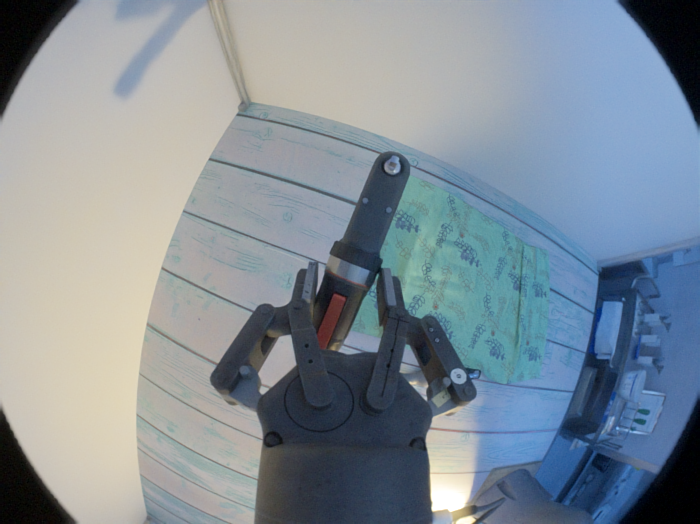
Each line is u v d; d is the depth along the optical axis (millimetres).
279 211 526
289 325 146
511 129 375
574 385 540
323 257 522
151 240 422
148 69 215
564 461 1332
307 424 96
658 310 604
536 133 347
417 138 533
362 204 182
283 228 522
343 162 553
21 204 86
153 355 455
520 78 257
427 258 539
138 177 322
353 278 172
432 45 277
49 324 163
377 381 108
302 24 293
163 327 468
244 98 518
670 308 491
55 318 178
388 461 67
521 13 144
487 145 453
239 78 446
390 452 70
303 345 121
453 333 523
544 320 551
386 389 105
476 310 535
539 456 497
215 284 494
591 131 250
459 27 223
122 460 312
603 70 129
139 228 372
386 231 183
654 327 607
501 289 548
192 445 431
